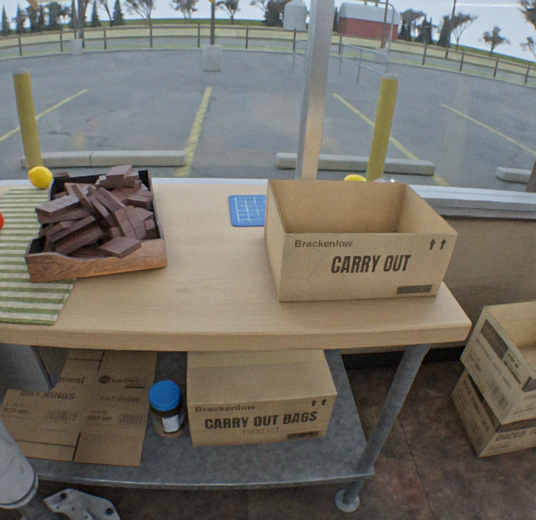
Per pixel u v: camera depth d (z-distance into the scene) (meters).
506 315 1.305
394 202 0.895
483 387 1.238
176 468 1.009
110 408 1.150
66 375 1.240
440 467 1.258
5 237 0.830
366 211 0.899
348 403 1.240
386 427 0.895
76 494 1.060
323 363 1.106
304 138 1.194
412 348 0.758
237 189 1.128
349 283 0.700
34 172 1.021
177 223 0.937
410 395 1.554
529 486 1.156
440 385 1.600
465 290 1.501
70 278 0.718
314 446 1.098
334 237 0.647
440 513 1.104
